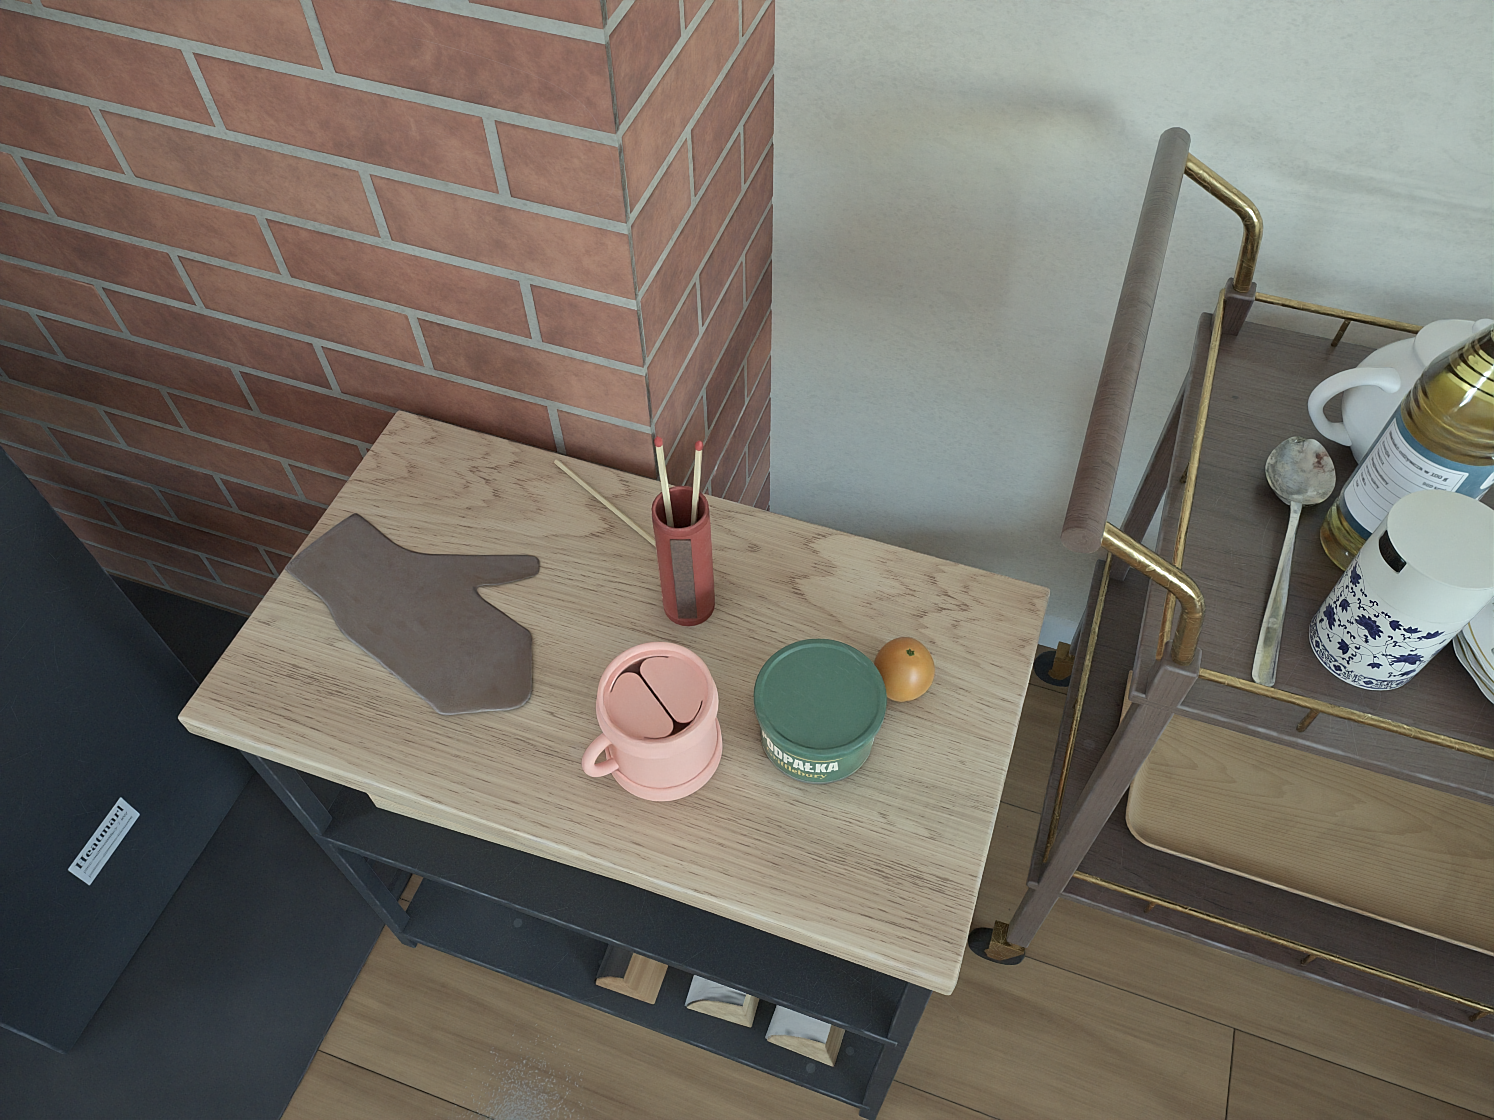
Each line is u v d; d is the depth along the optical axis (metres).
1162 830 1.226
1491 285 1.041
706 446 1.242
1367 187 1.008
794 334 1.378
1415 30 0.900
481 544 1.019
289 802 1.082
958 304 1.258
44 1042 1.324
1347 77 0.943
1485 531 0.773
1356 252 1.058
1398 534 0.773
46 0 0.876
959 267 1.219
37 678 1.161
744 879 0.842
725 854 0.853
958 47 1.030
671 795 0.871
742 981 1.057
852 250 1.249
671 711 0.828
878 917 0.826
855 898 0.834
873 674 0.870
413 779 0.889
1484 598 0.761
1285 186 1.031
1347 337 1.131
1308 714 0.825
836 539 1.020
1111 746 0.955
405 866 1.122
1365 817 1.234
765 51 1.065
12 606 1.107
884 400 1.415
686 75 0.891
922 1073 1.362
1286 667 0.875
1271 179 1.030
